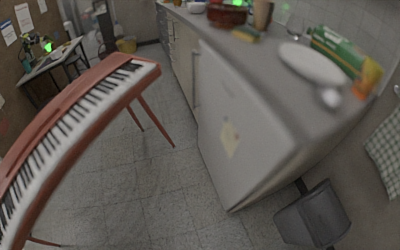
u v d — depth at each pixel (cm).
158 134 132.2
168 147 123.9
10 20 48.5
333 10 37.2
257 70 31.8
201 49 58.9
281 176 35.7
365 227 32.8
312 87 28.8
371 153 33.6
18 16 58.9
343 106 25.0
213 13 47.3
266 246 72.4
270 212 87.5
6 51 57.2
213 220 87.4
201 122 90.4
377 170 33.2
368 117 38.3
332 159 63.7
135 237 78.6
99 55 196.5
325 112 23.5
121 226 82.5
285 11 66.0
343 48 33.4
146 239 78.3
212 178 98.2
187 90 125.3
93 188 98.5
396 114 20.2
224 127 57.8
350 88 30.7
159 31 228.6
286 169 33.3
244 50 39.0
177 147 123.8
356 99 27.3
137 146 124.4
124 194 97.8
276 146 30.5
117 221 84.5
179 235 81.2
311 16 51.3
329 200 46.0
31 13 80.2
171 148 123.3
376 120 33.9
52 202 84.5
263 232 79.0
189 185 103.7
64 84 185.6
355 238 37.2
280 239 73.8
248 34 42.3
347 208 49.7
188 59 97.4
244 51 38.5
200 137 103.1
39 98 121.6
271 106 29.3
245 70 34.8
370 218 31.3
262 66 33.2
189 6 68.1
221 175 76.6
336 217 40.1
